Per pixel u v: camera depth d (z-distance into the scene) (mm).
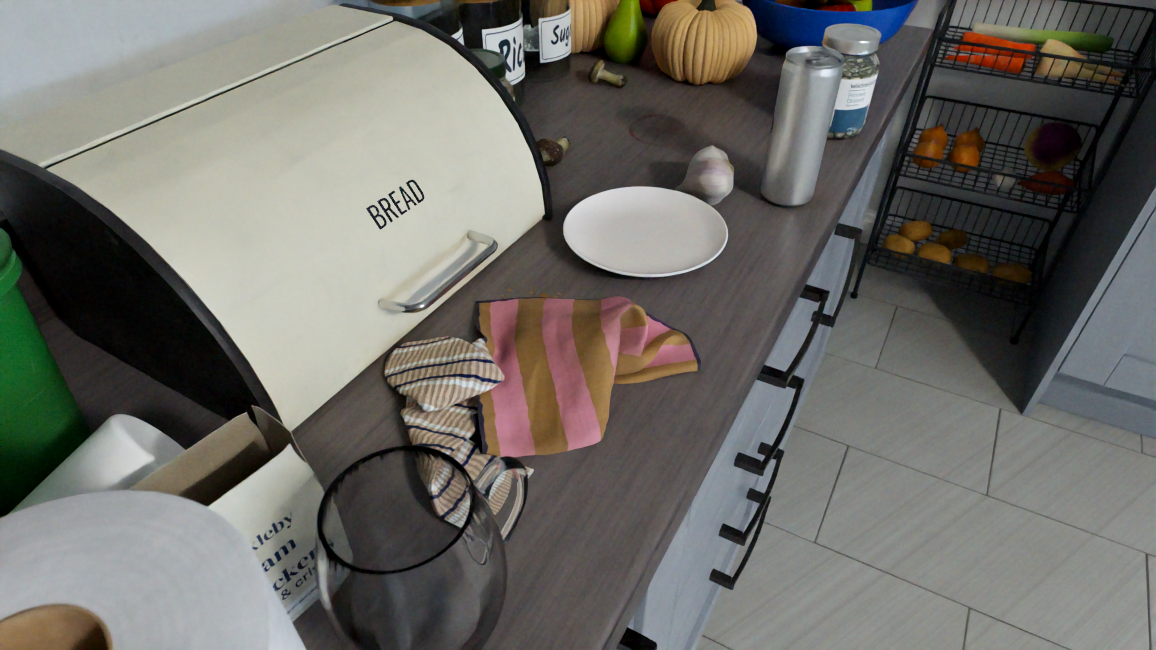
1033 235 2093
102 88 655
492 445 524
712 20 987
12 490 458
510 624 434
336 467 526
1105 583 1437
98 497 225
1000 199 2080
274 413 519
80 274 545
